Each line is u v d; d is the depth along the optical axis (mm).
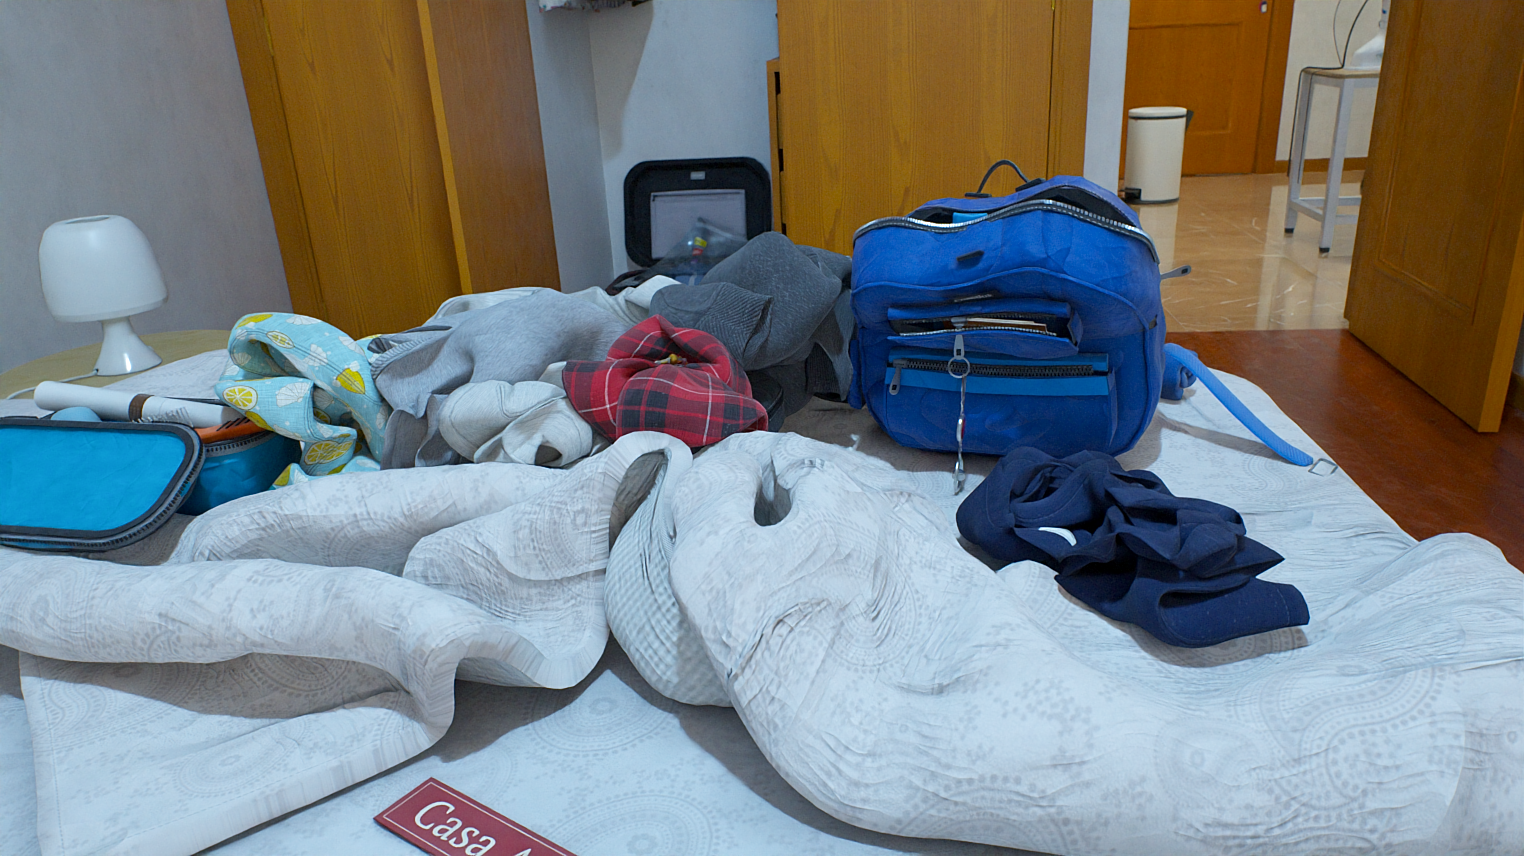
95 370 1671
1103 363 909
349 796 627
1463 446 2234
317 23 2437
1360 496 894
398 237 2604
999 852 558
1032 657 569
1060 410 921
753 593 600
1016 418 934
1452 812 514
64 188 1958
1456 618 602
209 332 1897
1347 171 5705
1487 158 2270
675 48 2937
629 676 729
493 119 2149
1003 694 553
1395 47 2717
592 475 735
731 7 2882
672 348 966
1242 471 962
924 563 659
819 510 642
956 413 953
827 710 582
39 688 716
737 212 3019
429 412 881
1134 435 956
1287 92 5637
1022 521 777
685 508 663
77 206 1989
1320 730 532
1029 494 794
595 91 3003
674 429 809
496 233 2152
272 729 668
